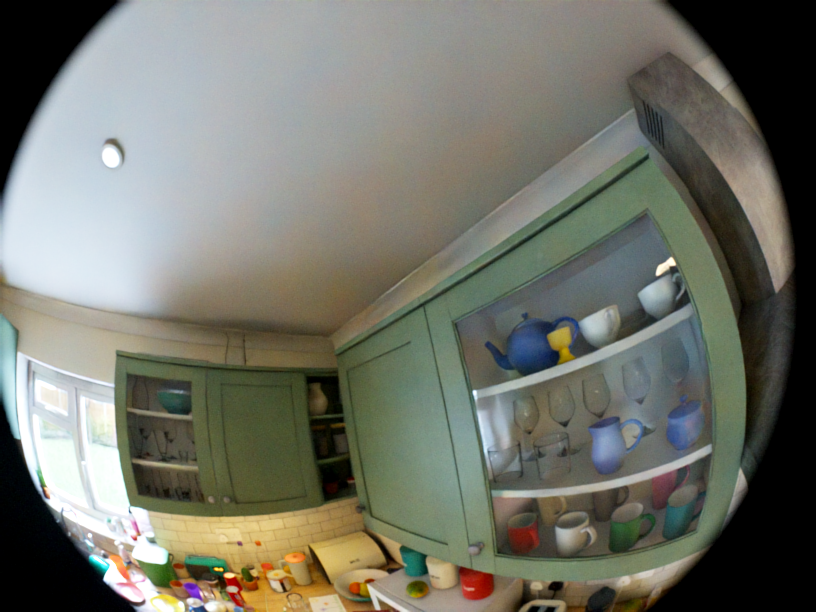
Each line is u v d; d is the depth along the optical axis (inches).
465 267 20.64
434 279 40.95
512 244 17.24
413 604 14.62
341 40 10.44
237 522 32.21
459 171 23.46
